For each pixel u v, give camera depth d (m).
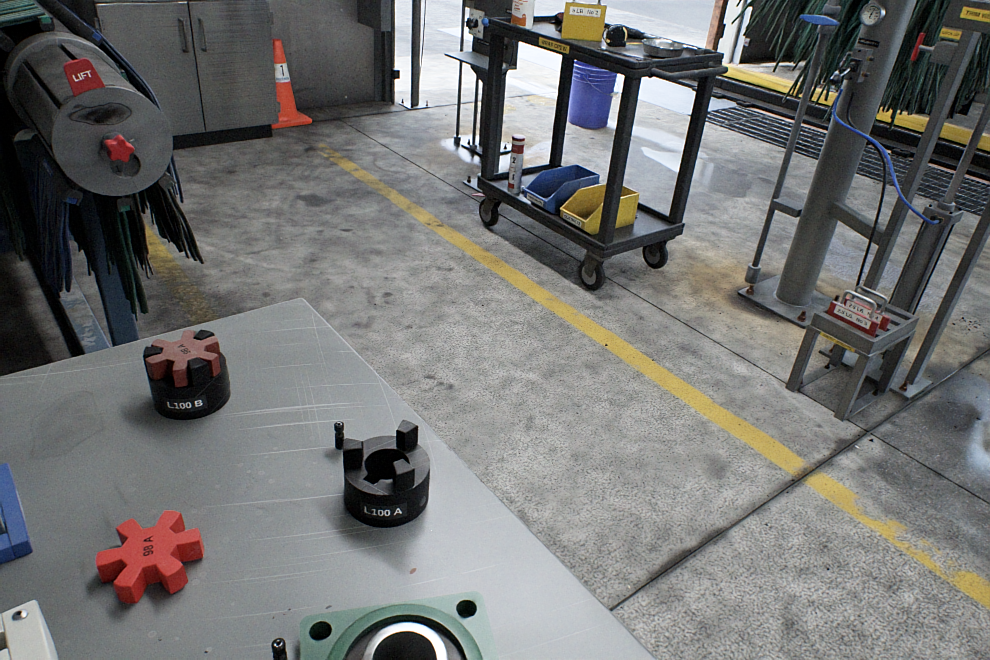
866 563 1.709
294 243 2.914
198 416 0.622
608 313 2.623
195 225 2.987
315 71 4.434
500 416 2.074
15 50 1.189
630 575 1.627
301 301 0.802
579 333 2.491
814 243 2.610
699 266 3.013
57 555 0.493
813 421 2.165
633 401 2.183
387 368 2.232
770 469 1.967
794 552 1.721
